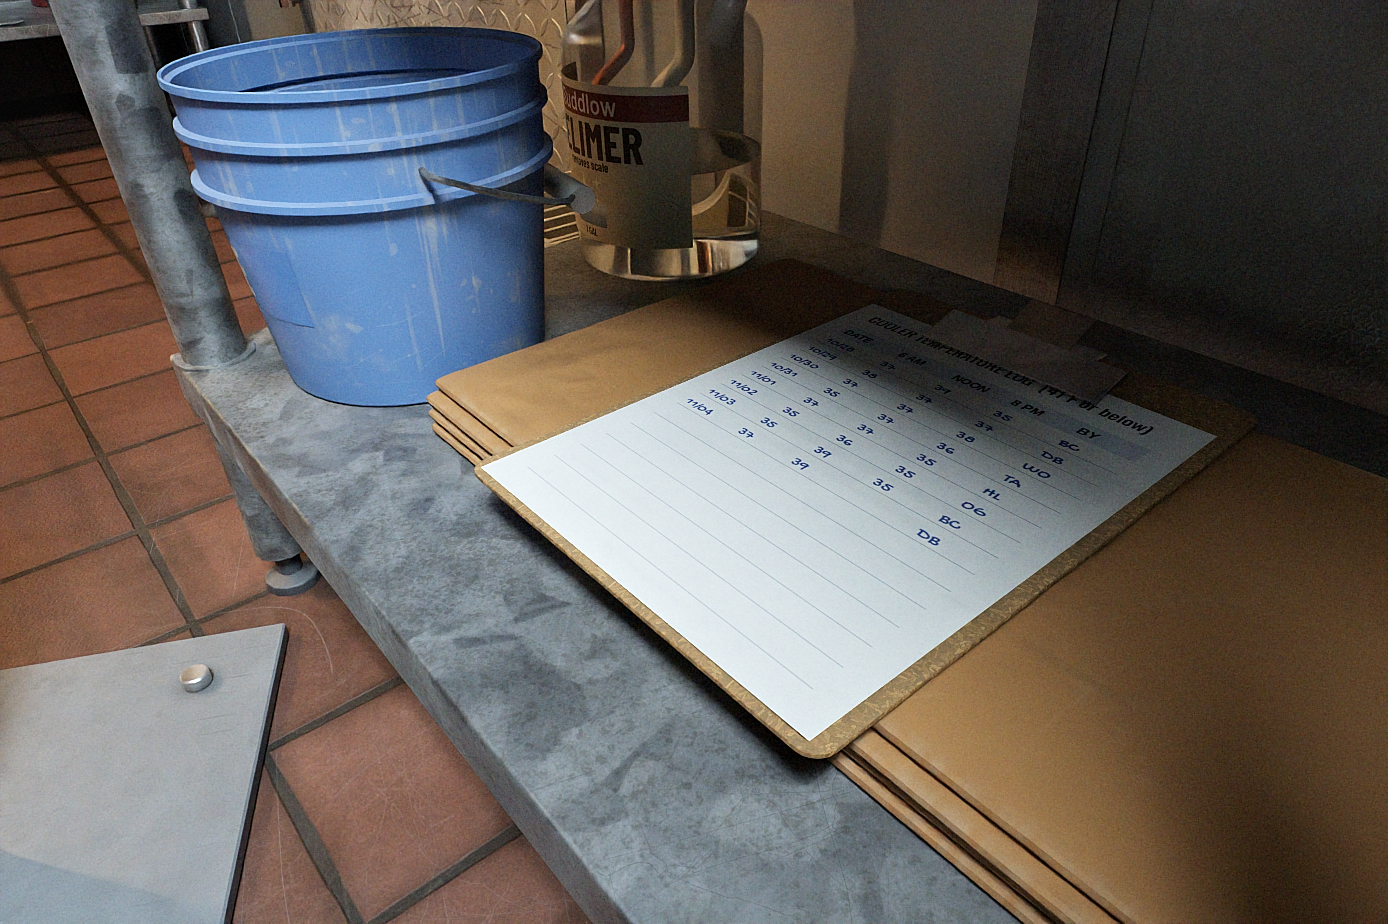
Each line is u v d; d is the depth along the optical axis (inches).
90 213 61.32
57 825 21.09
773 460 16.99
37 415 38.34
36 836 20.86
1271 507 15.82
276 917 19.63
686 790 12.73
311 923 19.49
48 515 32.27
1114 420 17.88
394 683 25.19
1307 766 11.34
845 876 11.59
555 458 17.25
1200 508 15.84
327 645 26.50
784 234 31.47
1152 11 23.99
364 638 26.70
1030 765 11.46
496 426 18.84
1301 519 15.52
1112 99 25.53
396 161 18.46
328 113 17.65
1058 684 12.58
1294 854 10.36
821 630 13.21
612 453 17.35
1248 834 10.58
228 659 25.42
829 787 12.71
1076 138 26.62
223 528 31.37
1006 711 12.20
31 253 55.06
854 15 31.17
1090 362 19.05
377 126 17.99
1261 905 9.87
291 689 25.10
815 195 35.66
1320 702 12.19
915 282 27.64
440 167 18.96
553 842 12.46
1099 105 25.87
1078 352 19.59
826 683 12.35
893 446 17.28
